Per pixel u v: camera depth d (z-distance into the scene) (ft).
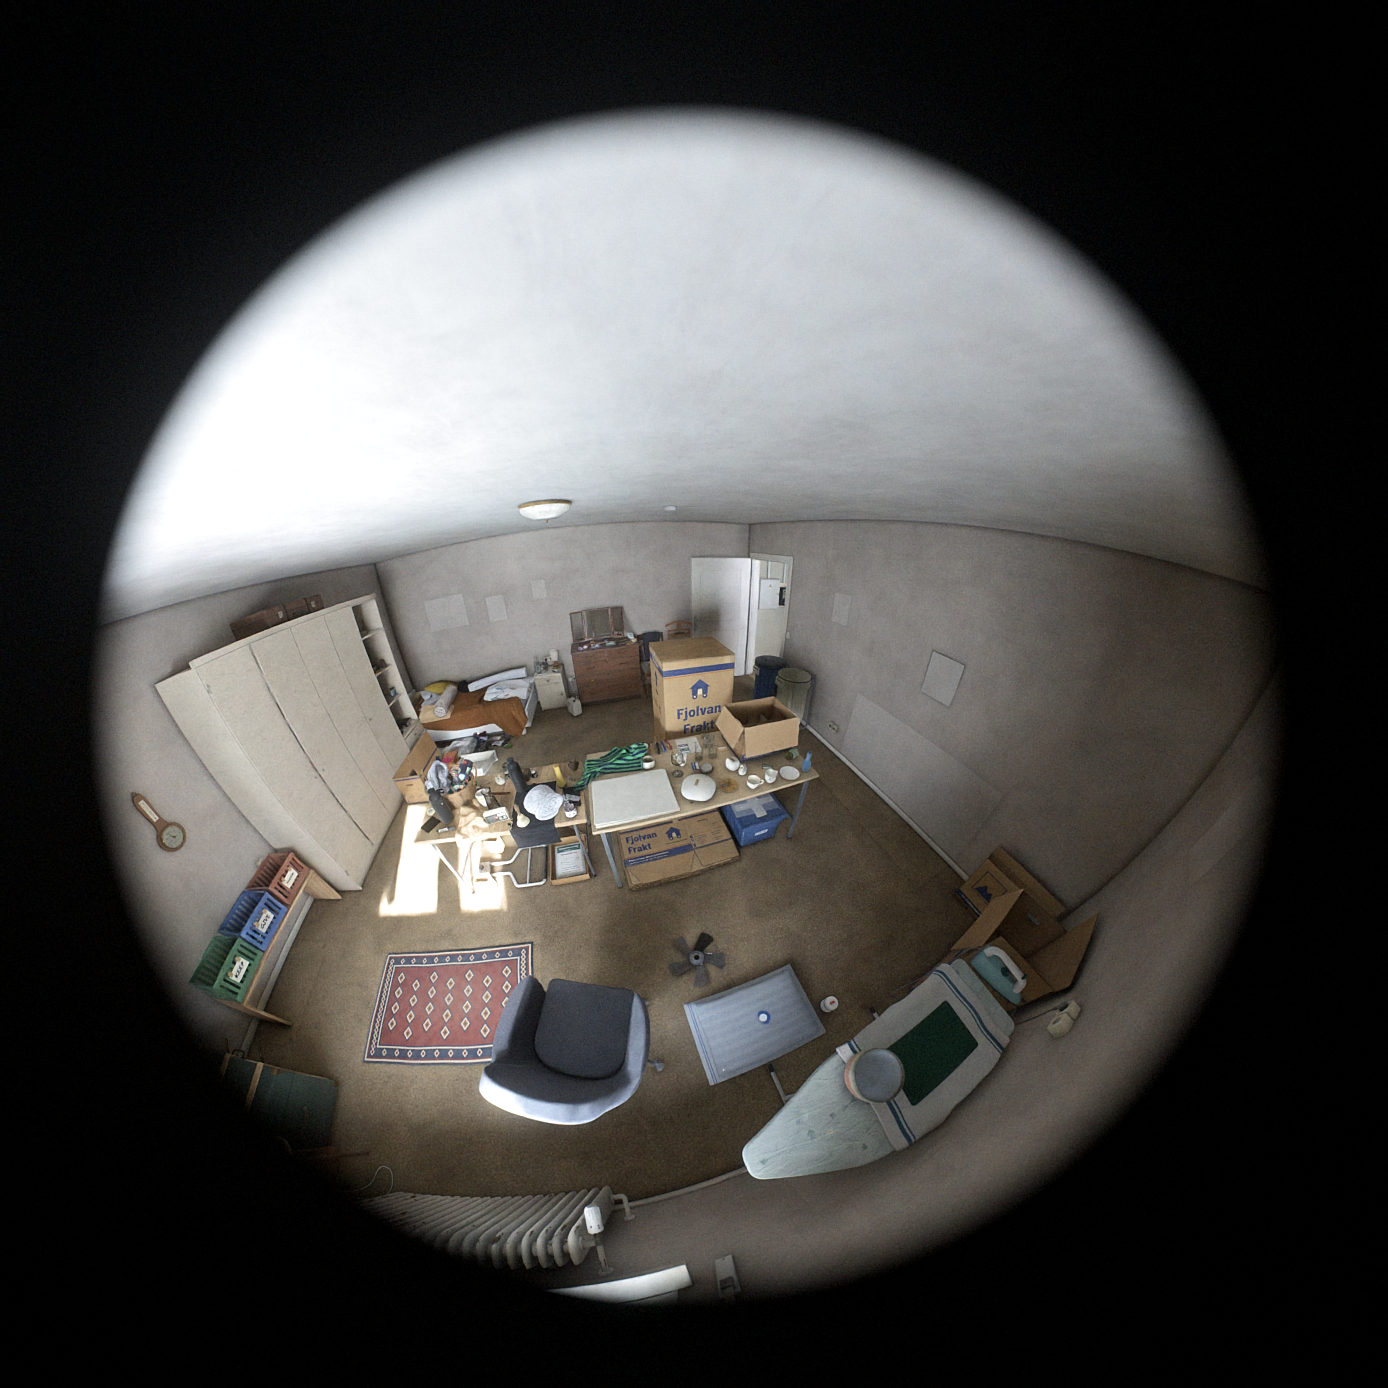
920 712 7.277
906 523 6.412
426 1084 2.291
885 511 5.737
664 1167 1.914
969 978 2.313
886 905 5.793
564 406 1.671
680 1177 1.785
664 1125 2.492
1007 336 0.481
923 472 2.606
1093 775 3.124
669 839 7.701
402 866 6.222
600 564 12.992
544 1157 1.830
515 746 11.593
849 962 4.797
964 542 5.084
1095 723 3.093
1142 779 2.254
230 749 2.677
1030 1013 1.801
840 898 6.159
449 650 12.339
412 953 4.331
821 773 10.204
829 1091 1.672
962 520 4.566
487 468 2.718
